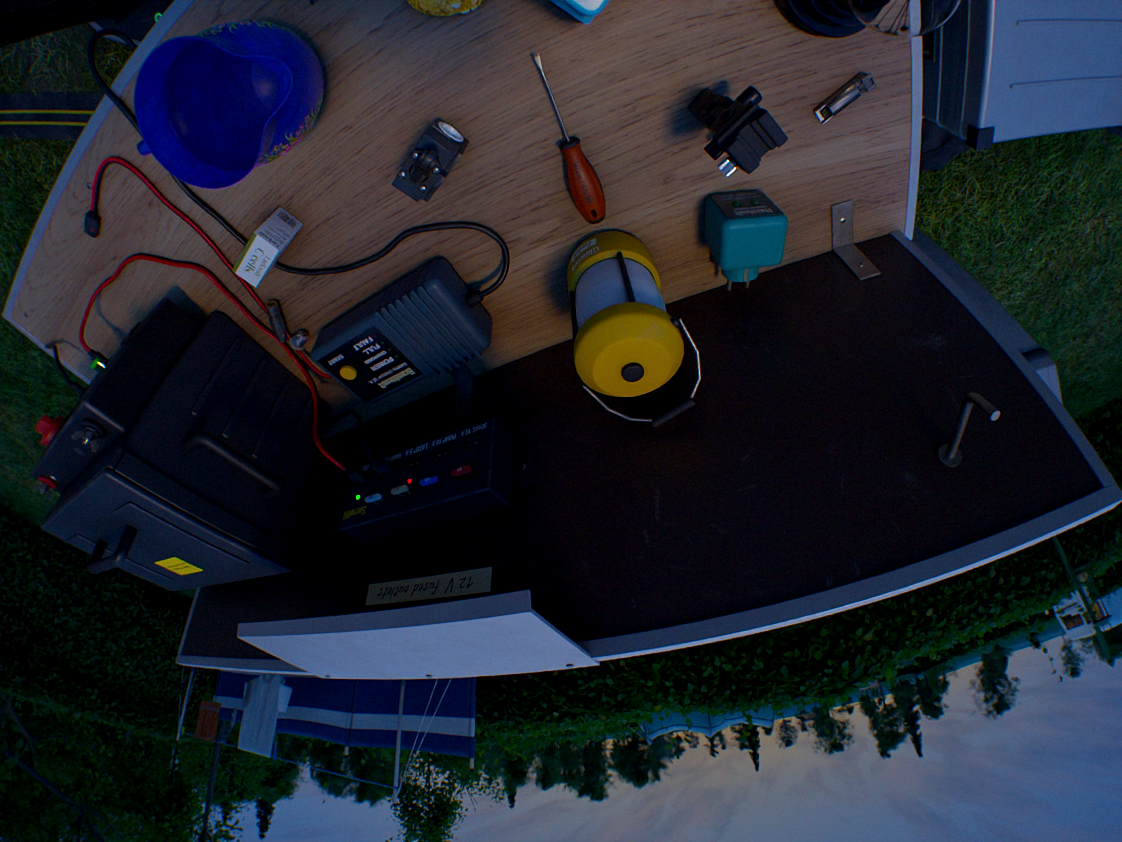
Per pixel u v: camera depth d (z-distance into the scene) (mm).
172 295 379
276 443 441
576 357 321
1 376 1202
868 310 340
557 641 252
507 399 469
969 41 286
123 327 398
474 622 234
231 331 412
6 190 669
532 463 400
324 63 244
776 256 341
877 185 339
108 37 401
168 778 4678
